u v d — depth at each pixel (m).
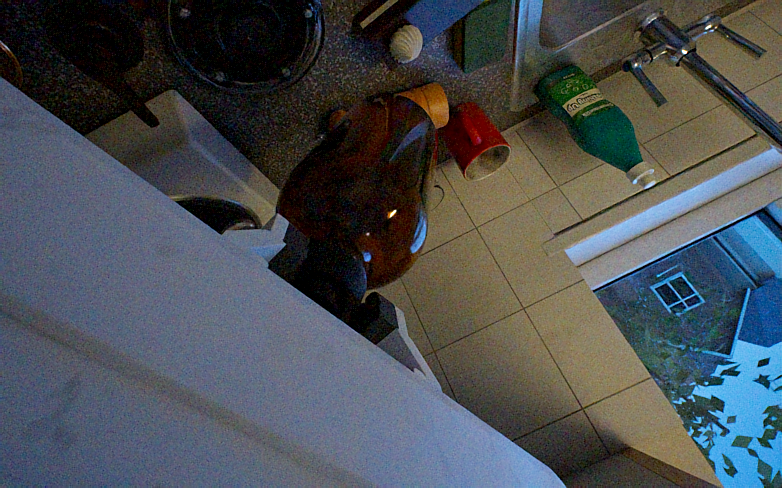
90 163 0.065
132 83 0.359
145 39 0.332
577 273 0.566
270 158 0.513
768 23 0.629
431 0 0.362
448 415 0.099
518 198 0.632
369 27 0.375
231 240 0.094
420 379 0.103
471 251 0.620
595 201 0.598
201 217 0.428
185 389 0.051
